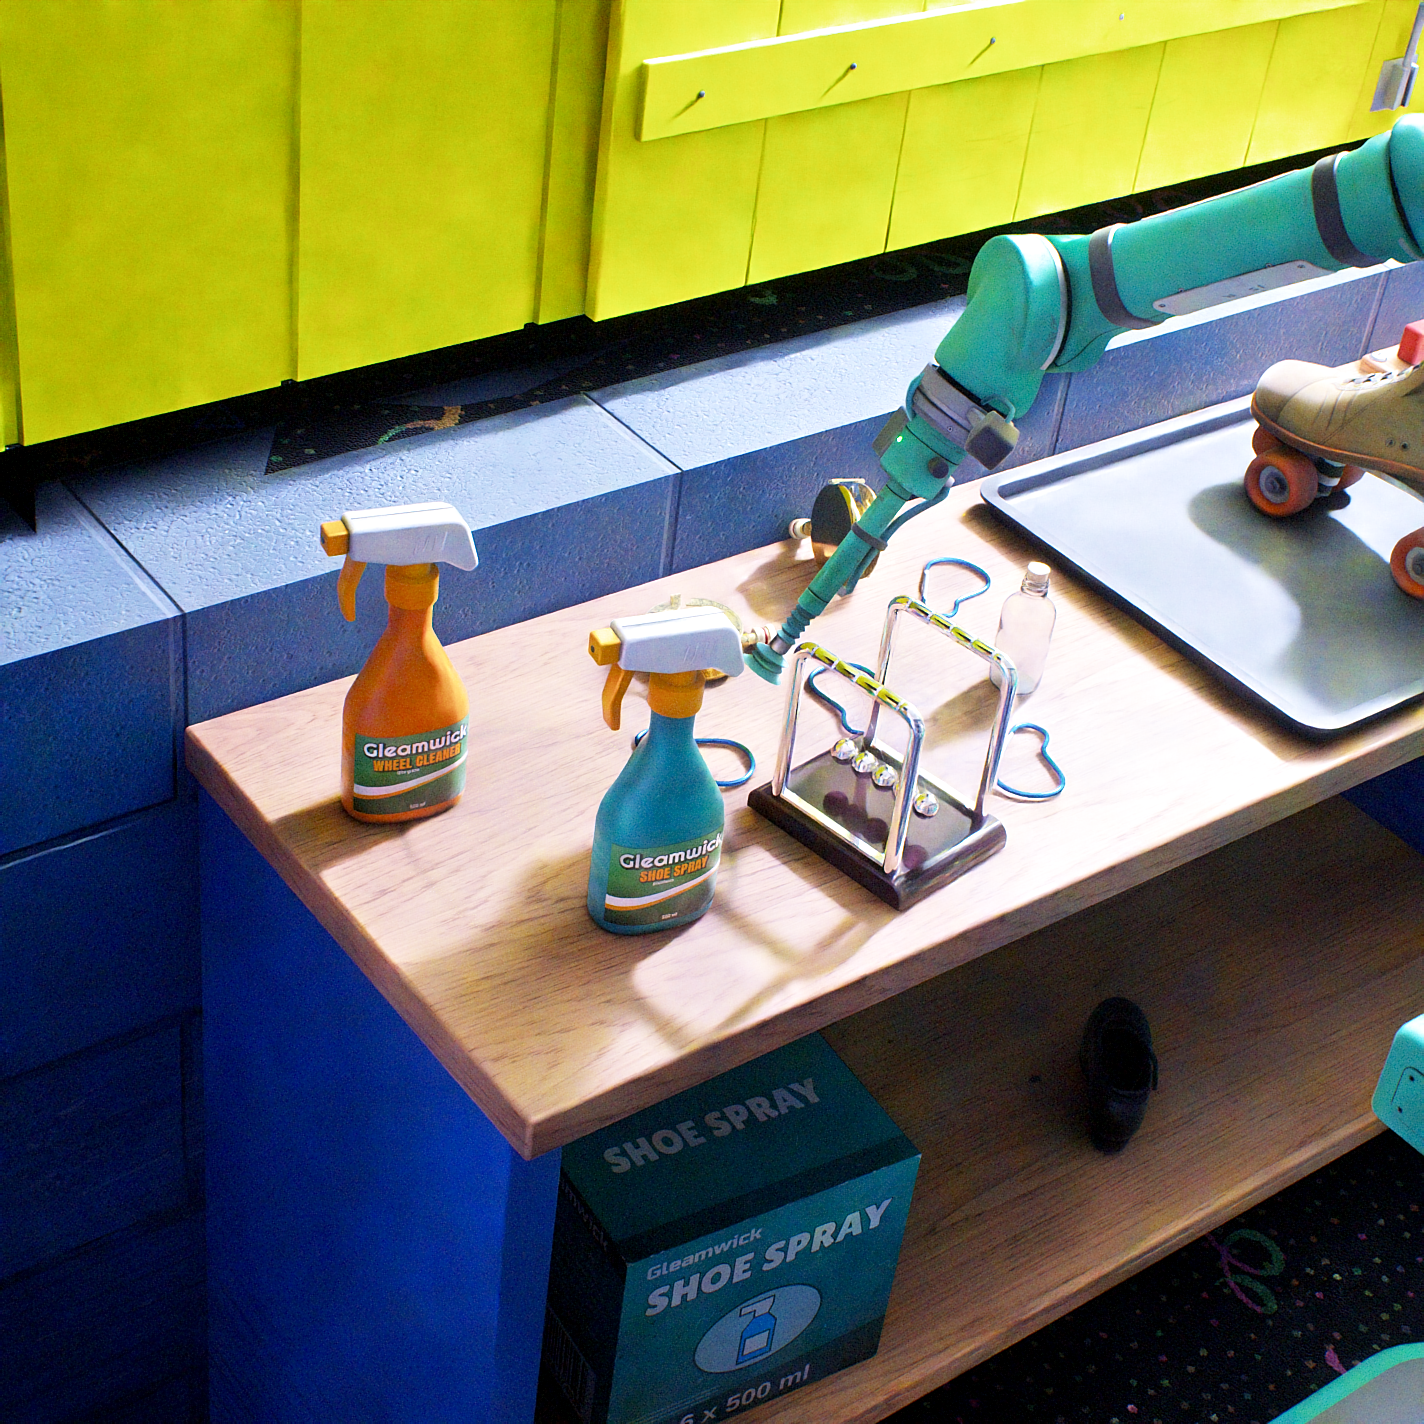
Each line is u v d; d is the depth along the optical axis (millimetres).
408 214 1712
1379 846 2663
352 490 1755
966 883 1616
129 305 1613
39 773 1608
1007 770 1722
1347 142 2300
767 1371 1946
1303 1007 2435
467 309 1790
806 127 1863
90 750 1624
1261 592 1944
